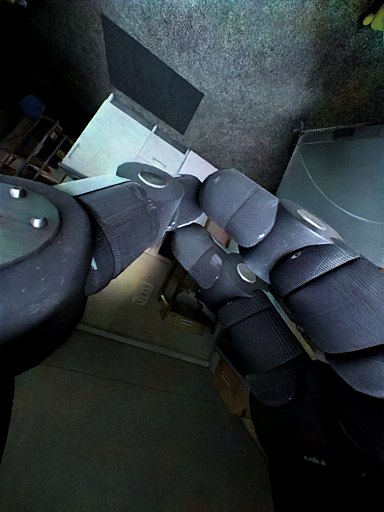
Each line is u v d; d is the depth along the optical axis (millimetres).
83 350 1613
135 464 982
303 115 1034
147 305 2165
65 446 917
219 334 1901
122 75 1351
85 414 1107
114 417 1173
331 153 875
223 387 1638
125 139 1594
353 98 860
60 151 3127
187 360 2267
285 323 54
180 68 1104
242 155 1569
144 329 2138
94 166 1492
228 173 56
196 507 928
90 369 1450
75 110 2154
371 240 647
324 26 696
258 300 57
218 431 1455
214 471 1142
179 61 1068
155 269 2222
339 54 747
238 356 55
